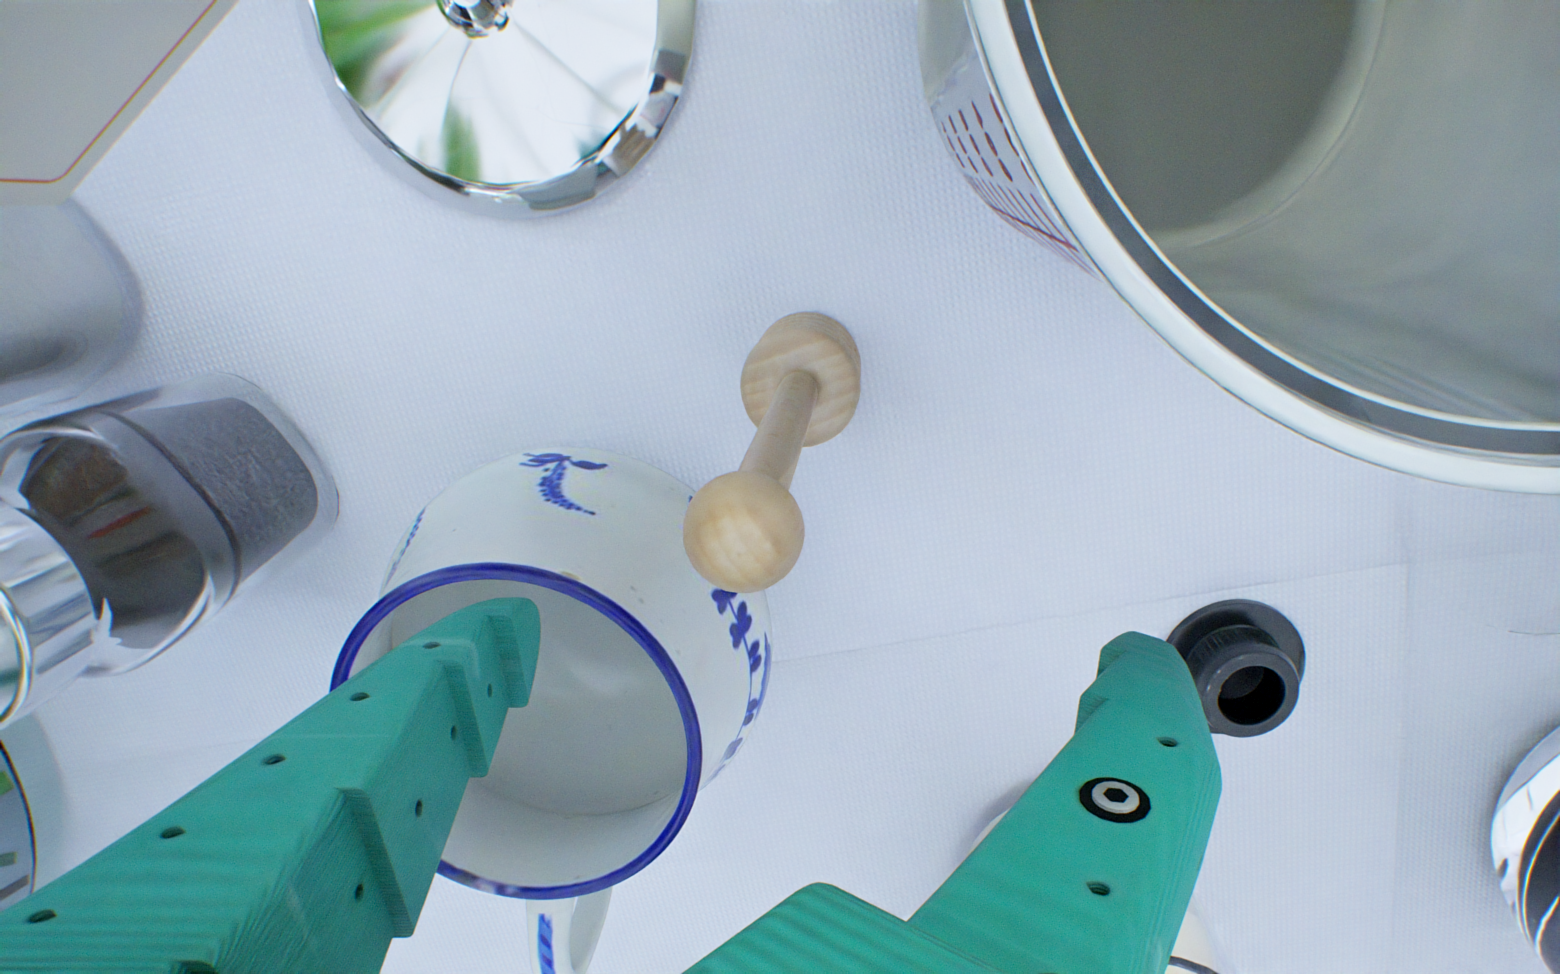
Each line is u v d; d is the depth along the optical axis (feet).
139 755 0.802
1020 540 0.705
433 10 0.562
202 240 0.647
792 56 0.595
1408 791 0.771
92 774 0.811
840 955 0.172
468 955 0.868
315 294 0.658
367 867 0.282
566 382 0.675
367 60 0.580
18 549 0.467
